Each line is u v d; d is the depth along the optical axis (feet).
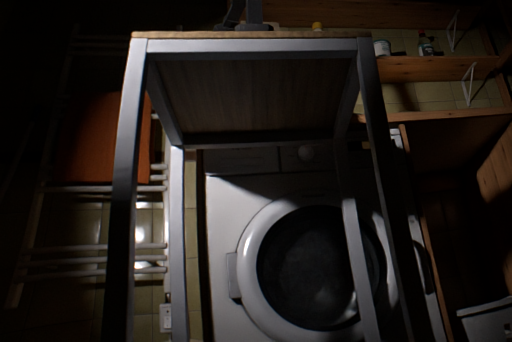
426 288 3.782
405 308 2.088
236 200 3.700
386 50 7.026
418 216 4.235
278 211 3.639
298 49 2.810
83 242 4.358
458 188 6.489
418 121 4.843
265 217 3.568
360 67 2.890
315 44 2.872
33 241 3.976
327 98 3.602
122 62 5.902
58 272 3.845
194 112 3.324
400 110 7.101
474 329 3.799
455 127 5.221
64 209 4.479
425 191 6.290
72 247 4.025
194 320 4.343
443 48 8.171
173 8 6.755
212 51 2.604
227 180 3.777
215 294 3.155
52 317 3.825
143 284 4.362
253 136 3.794
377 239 3.818
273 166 4.002
